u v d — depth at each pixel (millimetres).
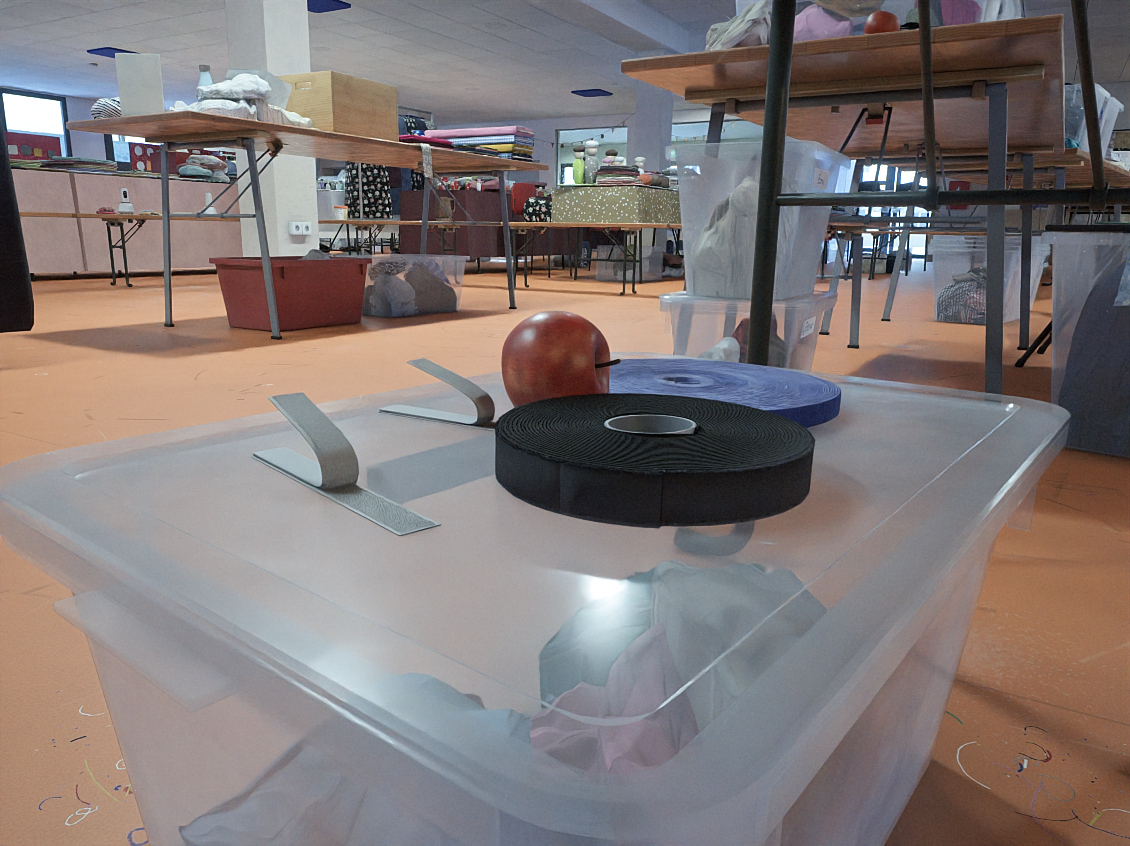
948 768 631
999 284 1674
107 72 13533
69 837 544
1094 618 887
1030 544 1099
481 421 506
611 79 13373
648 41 9314
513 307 4302
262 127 2784
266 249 2923
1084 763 640
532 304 4608
